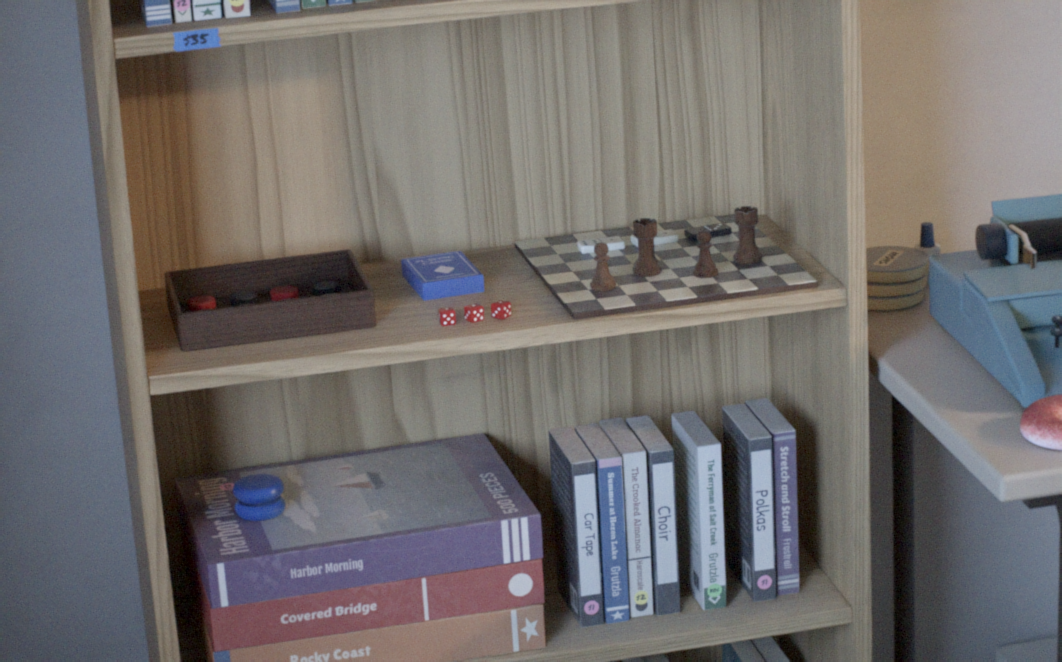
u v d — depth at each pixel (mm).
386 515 2888
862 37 3094
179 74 2913
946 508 3300
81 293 2990
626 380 3130
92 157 2899
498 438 3118
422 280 2886
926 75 3125
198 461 3049
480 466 3003
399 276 2966
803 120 2919
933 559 3318
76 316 2997
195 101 2925
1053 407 2665
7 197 2940
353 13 2643
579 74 3008
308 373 2744
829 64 2804
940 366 2865
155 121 2923
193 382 2721
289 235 2993
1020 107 3162
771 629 2944
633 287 2858
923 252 3075
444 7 2661
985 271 2862
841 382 2902
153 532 2755
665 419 3155
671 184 3070
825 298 2840
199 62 2914
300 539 2841
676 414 3004
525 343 2784
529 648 2906
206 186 2956
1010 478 2575
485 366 3088
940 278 2939
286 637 2841
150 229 2957
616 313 2804
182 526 3010
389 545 2836
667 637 2920
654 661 3123
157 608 2780
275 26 2631
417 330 2795
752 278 2863
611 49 3007
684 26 3017
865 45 3098
